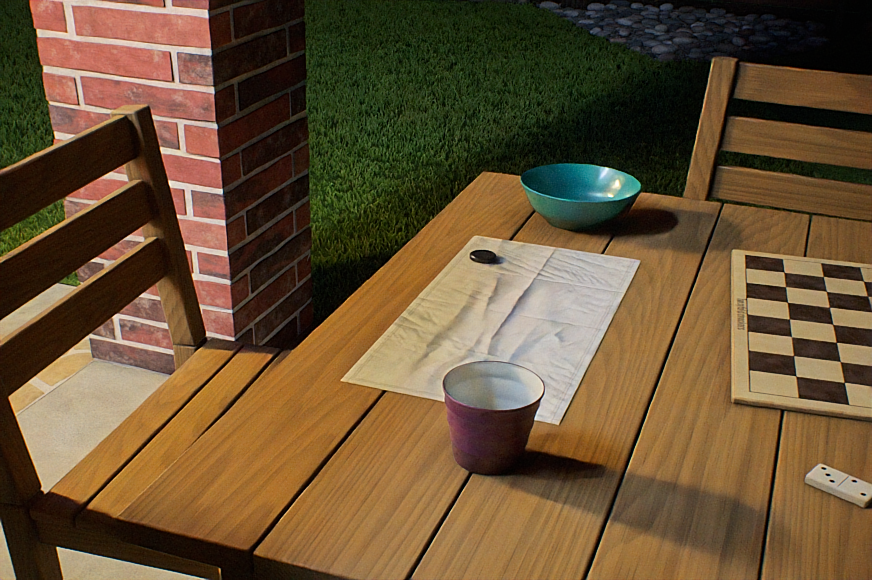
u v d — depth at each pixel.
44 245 1.221
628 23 5.918
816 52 5.410
